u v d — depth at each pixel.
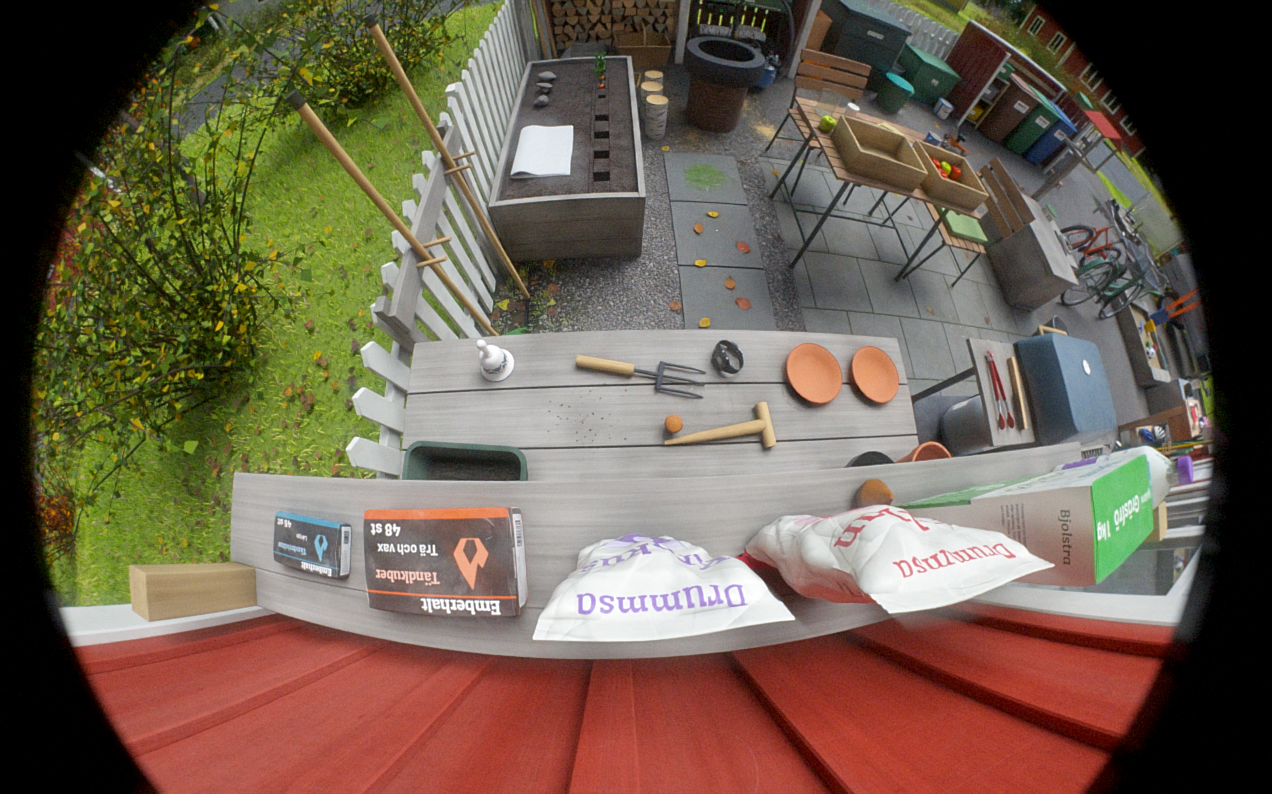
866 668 0.305
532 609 0.322
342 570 0.311
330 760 0.144
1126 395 1.826
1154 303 2.282
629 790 0.165
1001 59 1.526
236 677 0.207
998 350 0.952
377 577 0.283
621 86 1.794
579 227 1.707
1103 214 2.654
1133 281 1.407
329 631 0.408
